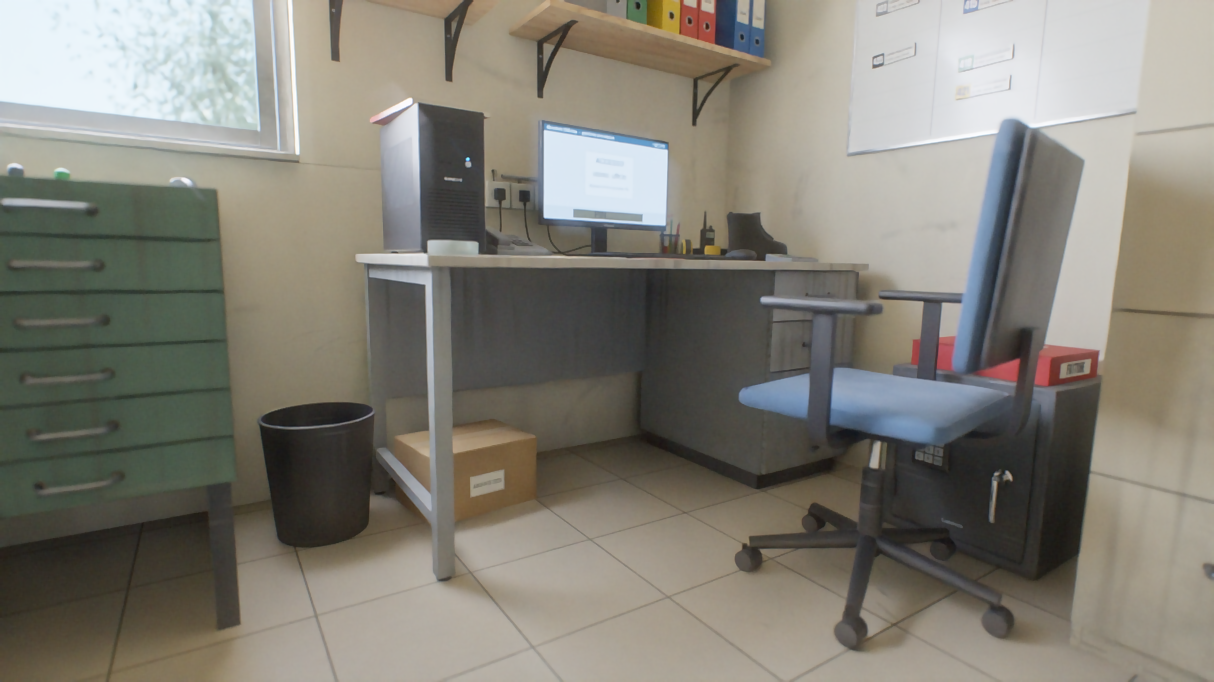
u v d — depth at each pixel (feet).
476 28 6.594
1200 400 3.306
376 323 5.982
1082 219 5.308
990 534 4.969
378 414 6.099
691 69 7.898
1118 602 3.664
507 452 5.886
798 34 7.655
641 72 7.827
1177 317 3.363
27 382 3.112
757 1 7.489
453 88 6.536
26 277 3.156
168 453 3.591
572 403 7.857
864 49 6.870
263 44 5.716
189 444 3.643
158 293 3.473
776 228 8.136
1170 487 3.427
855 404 3.940
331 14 5.803
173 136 5.431
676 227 8.451
